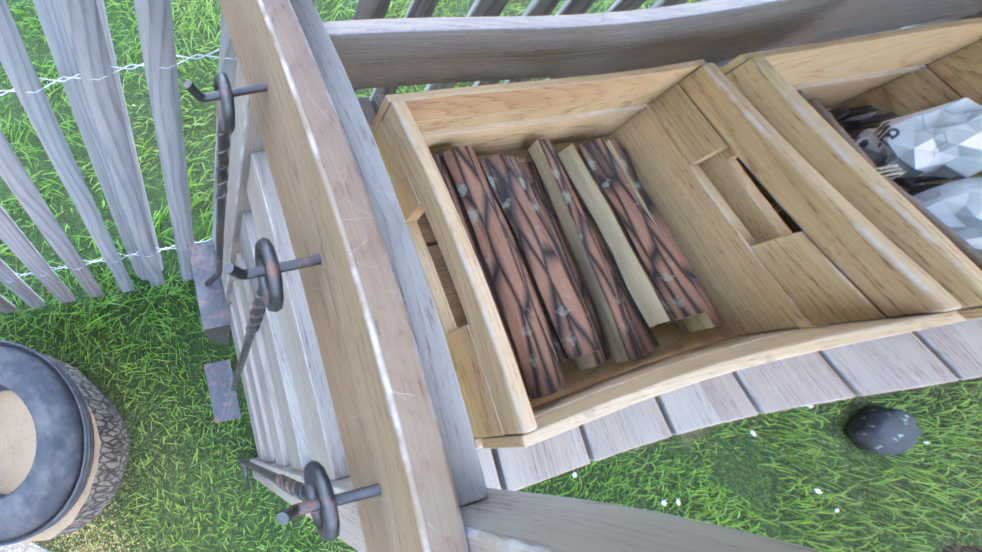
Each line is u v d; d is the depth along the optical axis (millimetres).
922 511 1136
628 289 389
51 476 701
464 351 314
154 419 1206
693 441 1183
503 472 370
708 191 389
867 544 1091
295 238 293
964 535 1119
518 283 364
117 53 1628
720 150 377
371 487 210
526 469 370
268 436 859
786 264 348
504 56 466
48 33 521
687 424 382
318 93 240
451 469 210
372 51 437
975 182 381
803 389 396
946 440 1199
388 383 190
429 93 349
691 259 414
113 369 1248
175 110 645
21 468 823
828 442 1185
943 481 1164
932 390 1250
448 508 172
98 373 1243
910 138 402
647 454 1170
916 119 403
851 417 1217
